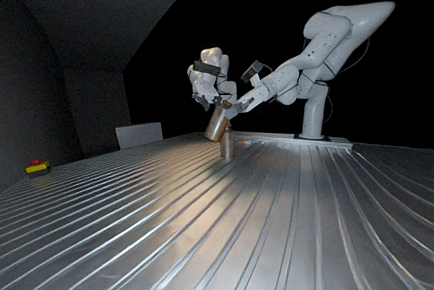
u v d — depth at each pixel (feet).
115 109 14.641
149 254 0.518
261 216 0.694
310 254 0.443
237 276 0.414
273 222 0.641
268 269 0.422
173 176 1.288
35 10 4.703
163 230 0.652
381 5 0.848
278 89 1.239
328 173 1.045
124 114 15.533
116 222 0.712
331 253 0.424
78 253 0.495
